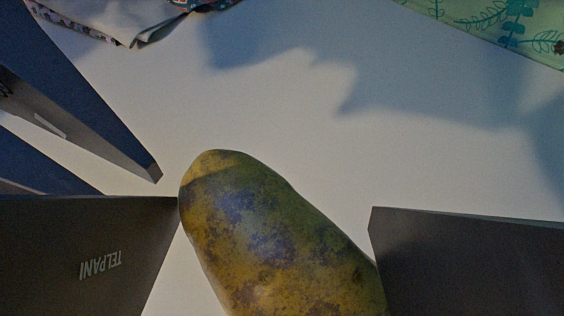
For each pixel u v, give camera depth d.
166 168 0.322
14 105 0.132
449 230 0.062
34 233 0.050
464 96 0.345
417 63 0.378
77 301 0.062
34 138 0.357
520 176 0.289
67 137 0.133
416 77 0.365
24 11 0.107
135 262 0.085
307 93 0.364
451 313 0.061
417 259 0.076
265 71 0.390
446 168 0.299
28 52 0.105
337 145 0.322
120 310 0.079
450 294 0.061
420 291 0.074
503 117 0.326
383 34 0.411
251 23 0.445
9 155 0.098
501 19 0.366
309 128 0.336
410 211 0.081
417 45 0.395
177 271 0.265
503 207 0.274
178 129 0.349
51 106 0.111
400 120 0.333
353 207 0.284
